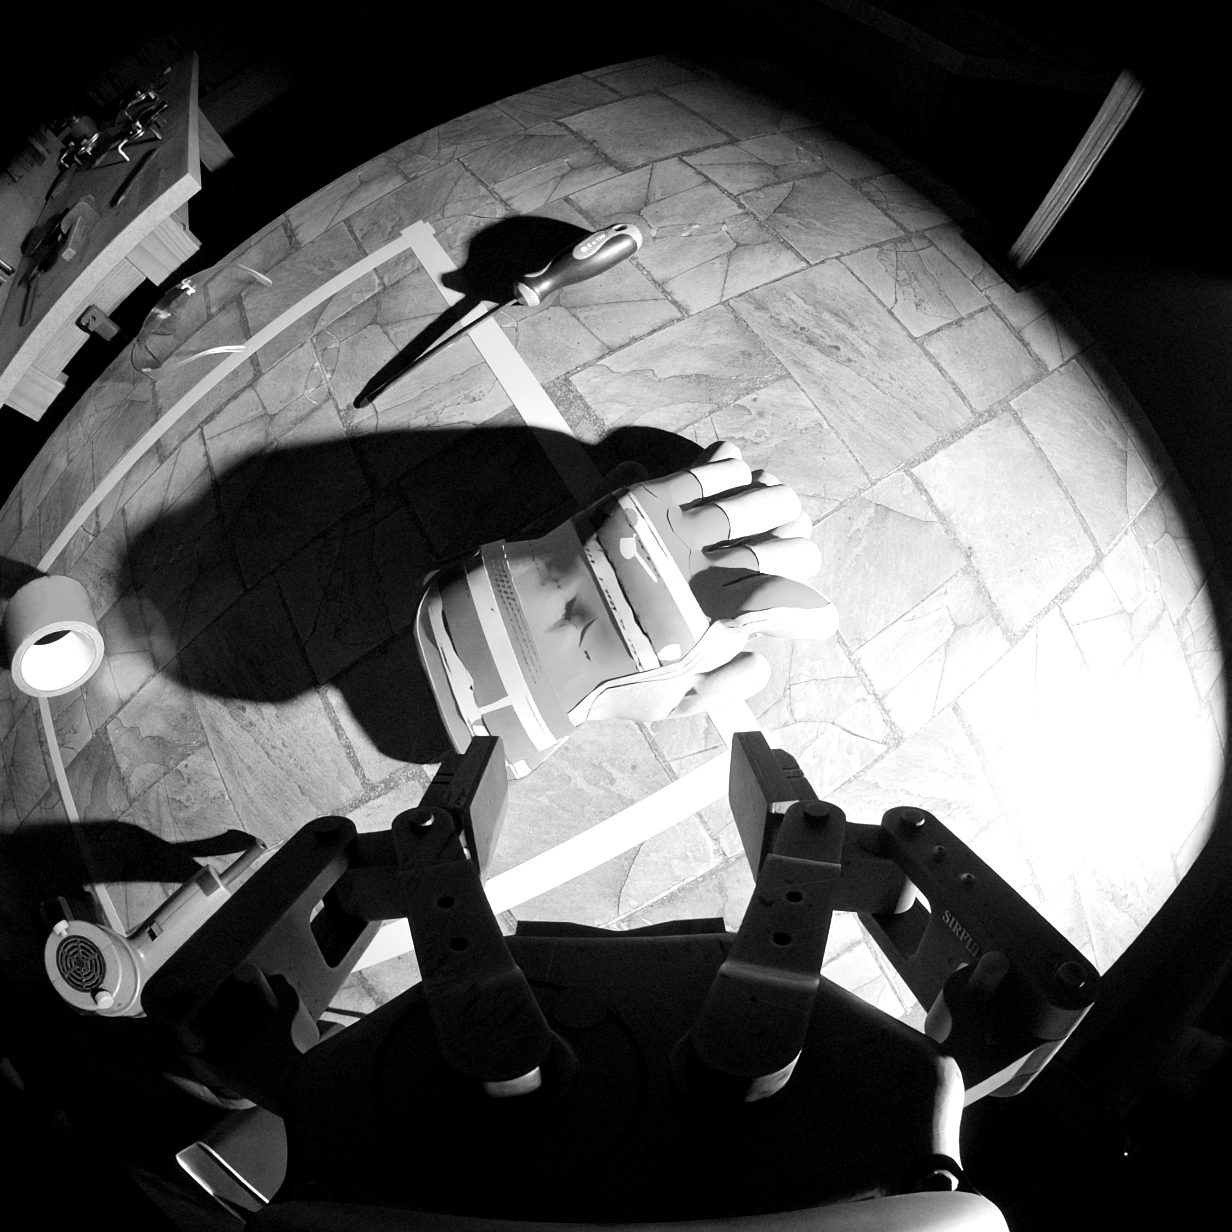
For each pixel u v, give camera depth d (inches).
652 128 17.30
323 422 15.95
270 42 51.86
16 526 17.45
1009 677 13.27
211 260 22.54
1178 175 44.85
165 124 17.36
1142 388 43.82
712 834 13.36
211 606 15.35
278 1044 2.03
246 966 2.26
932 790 13.03
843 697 13.61
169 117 17.60
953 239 15.58
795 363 15.06
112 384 17.82
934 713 13.34
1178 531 13.25
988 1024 2.00
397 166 18.05
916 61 17.13
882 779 13.21
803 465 14.57
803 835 3.65
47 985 13.61
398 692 14.46
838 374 14.92
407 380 15.90
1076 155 8.54
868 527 14.20
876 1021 2.05
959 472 14.23
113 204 15.67
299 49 53.85
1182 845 11.52
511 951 2.74
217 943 2.36
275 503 15.66
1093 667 13.02
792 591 10.17
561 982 2.52
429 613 10.72
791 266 15.64
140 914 13.97
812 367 15.01
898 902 3.57
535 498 14.96
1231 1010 19.34
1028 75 14.16
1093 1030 33.30
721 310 15.50
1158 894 11.38
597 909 13.27
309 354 16.49
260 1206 5.35
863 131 16.85
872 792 13.18
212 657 15.08
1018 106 20.21
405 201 17.48
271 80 62.08
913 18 13.90
